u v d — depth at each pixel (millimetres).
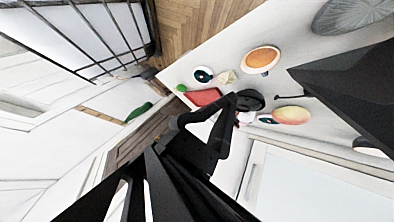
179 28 923
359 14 83
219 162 465
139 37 955
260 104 227
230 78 253
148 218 416
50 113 1174
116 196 583
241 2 582
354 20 87
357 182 243
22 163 1089
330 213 231
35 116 1151
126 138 1318
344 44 126
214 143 63
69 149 1330
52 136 1214
